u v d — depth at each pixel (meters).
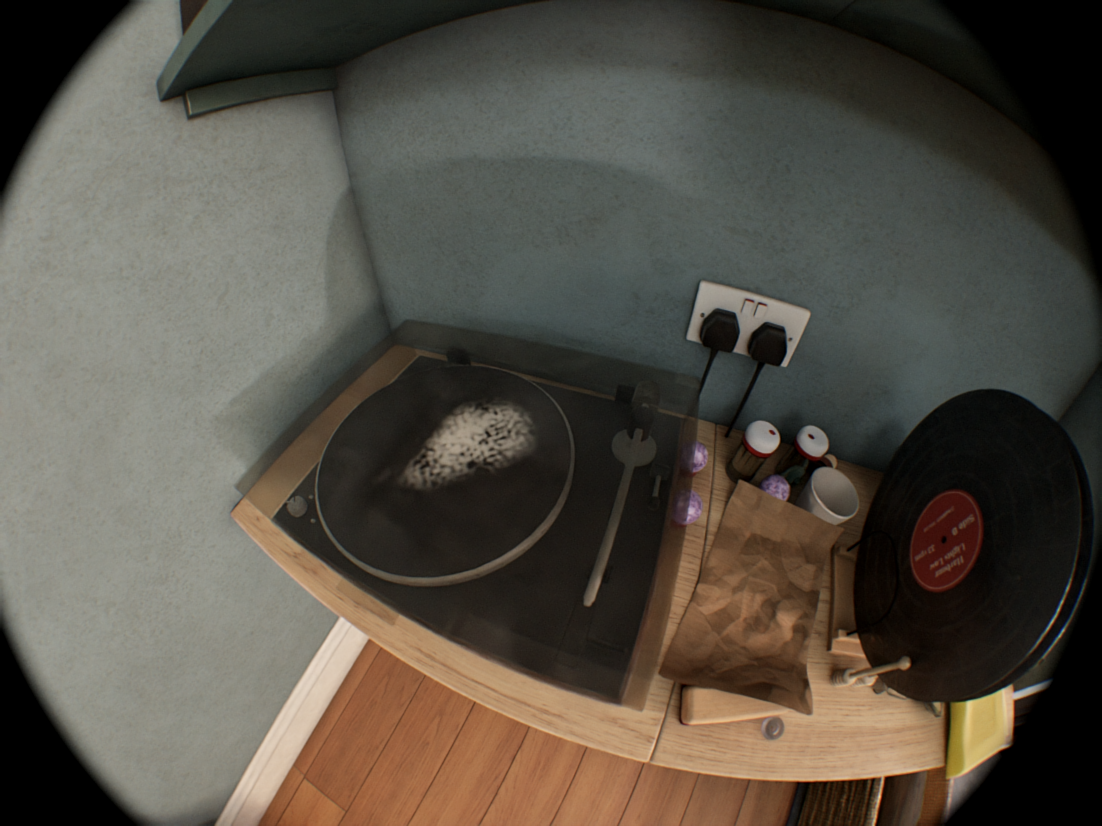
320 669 0.589
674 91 0.236
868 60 0.119
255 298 0.372
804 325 0.335
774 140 0.228
